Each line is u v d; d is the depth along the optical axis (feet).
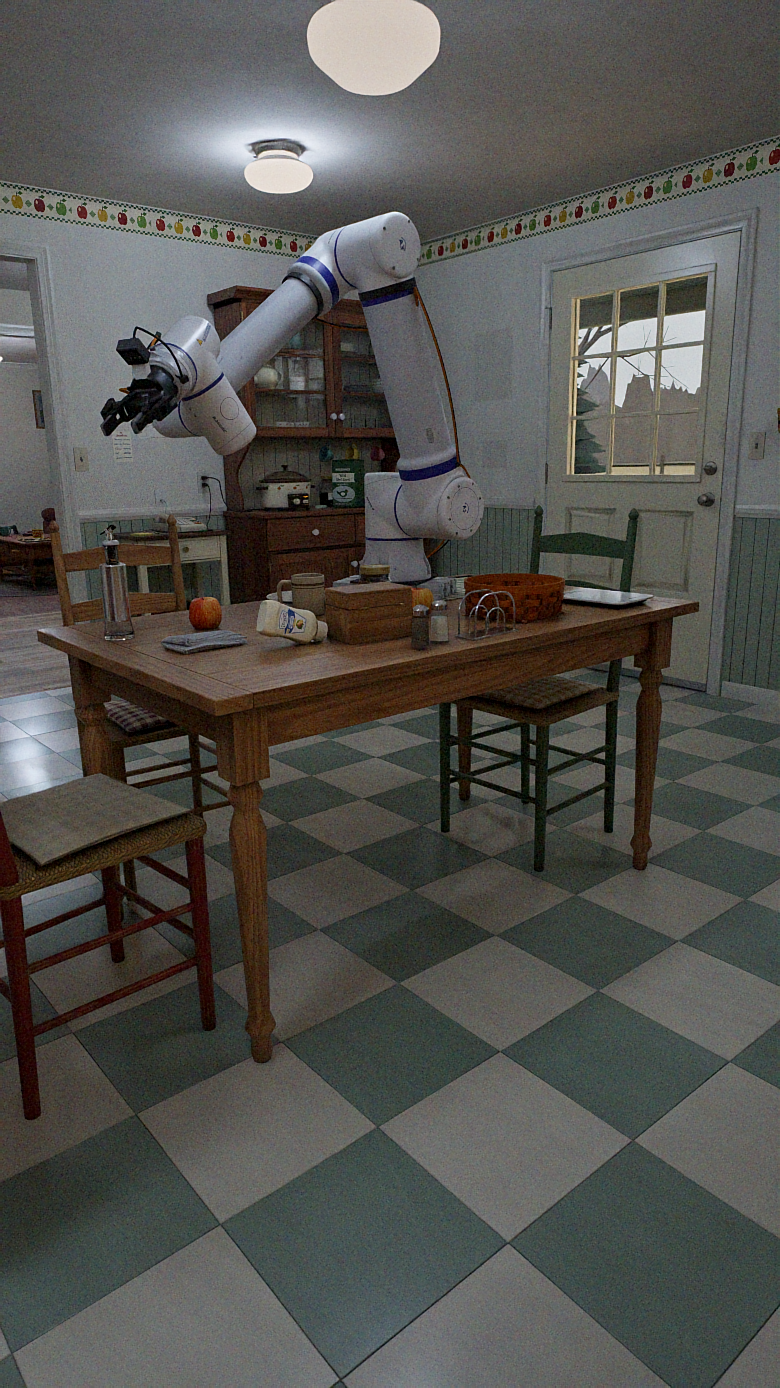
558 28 8.622
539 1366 3.647
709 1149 4.770
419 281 17.179
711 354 12.869
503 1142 4.845
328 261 6.571
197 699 4.747
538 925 7.091
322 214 14.942
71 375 14.007
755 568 12.934
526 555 16.308
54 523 7.878
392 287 6.430
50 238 13.437
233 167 12.489
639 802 7.826
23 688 15.009
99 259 13.951
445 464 7.027
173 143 11.513
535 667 6.526
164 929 7.135
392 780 10.364
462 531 7.239
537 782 7.792
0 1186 4.614
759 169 11.886
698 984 6.258
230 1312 3.903
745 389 12.572
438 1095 5.213
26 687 15.073
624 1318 3.844
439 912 7.320
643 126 11.227
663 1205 4.418
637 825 7.898
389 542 7.657
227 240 15.246
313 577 6.923
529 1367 3.643
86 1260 4.173
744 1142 4.814
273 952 6.770
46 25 8.377
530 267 15.083
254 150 11.826
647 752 7.668
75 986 6.376
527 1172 4.638
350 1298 3.958
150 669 5.307
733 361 12.602
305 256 6.595
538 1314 3.868
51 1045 5.730
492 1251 4.179
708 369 12.920
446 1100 5.171
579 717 12.735
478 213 15.059
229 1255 4.185
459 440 17.108
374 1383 3.593
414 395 6.789
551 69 9.530
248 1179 4.626
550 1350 3.711
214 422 5.732
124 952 6.808
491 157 12.275
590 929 7.015
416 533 7.469
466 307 16.362
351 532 16.268
